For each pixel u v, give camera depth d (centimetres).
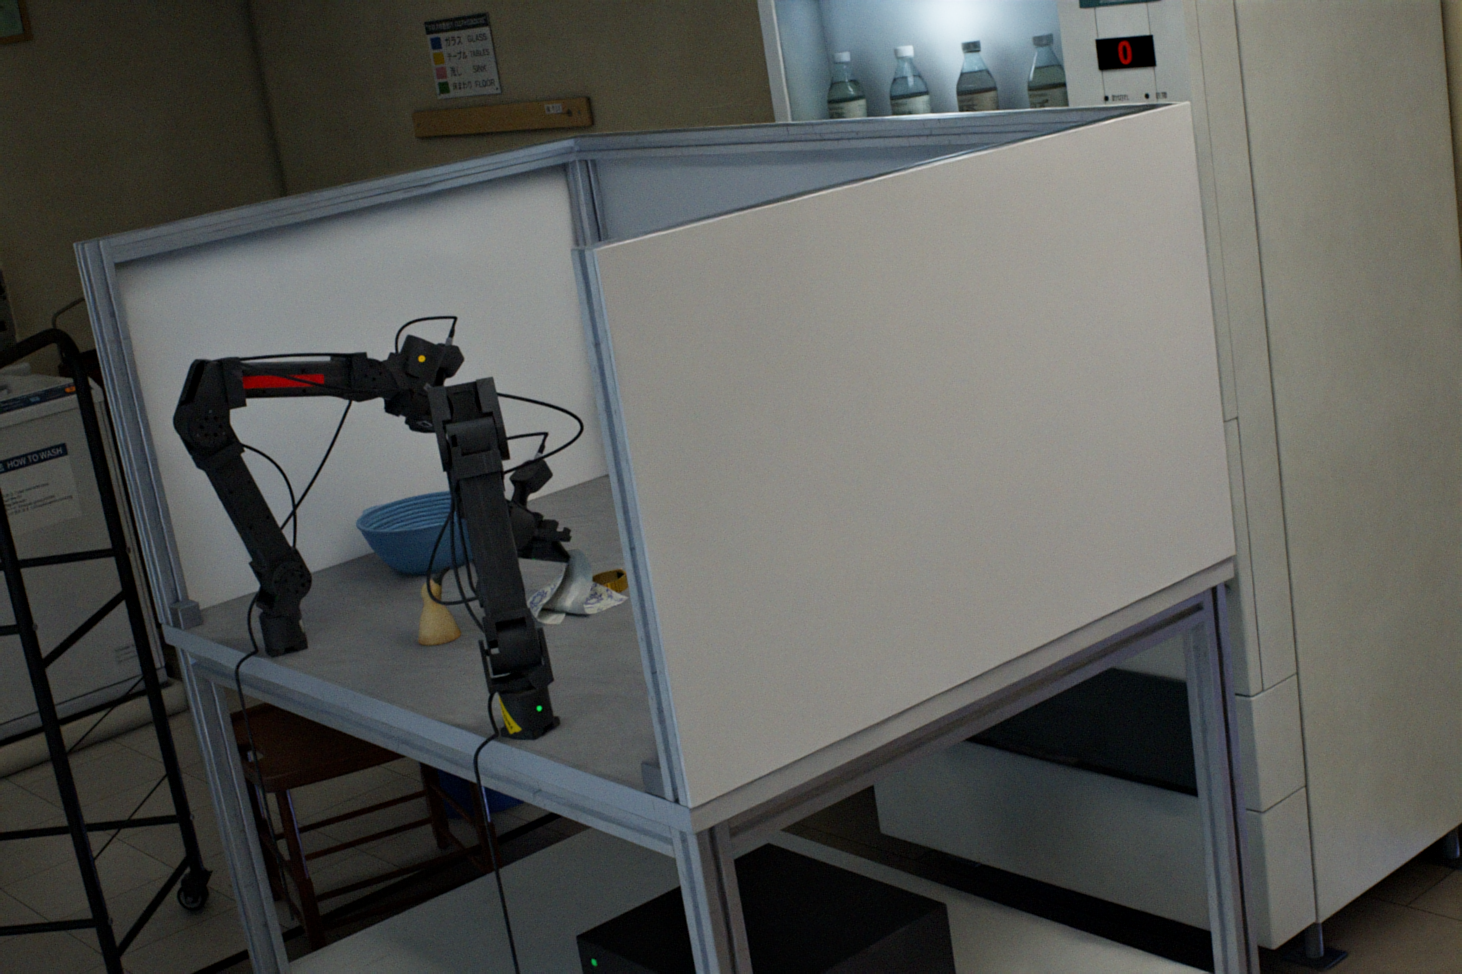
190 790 502.8
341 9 588.4
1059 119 279.5
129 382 318.3
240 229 327.0
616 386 214.1
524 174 364.4
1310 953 343.5
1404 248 333.2
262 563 299.1
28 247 590.0
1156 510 270.2
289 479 341.0
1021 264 249.8
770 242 224.7
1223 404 305.4
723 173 342.9
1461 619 354.9
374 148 595.2
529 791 253.8
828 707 236.5
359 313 346.4
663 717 225.4
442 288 356.1
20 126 585.2
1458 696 356.6
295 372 297.8
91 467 543.1
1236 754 288.9
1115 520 265.2
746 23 463.9
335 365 301.1
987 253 246.0
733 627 226.4
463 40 546.7
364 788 487.5
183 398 294.6
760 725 230.2
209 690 330.2
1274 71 306.5
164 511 323.2
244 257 332.2
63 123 593.4
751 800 231.2
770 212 224.3
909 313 238.8
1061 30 308.8
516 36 529.5
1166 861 339.4
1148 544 269.8
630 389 214.7
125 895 445.2
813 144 318.3
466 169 353.3
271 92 631.0
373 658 294.4
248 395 294.5
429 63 562.4
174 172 617.3
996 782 365.3
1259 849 323.5
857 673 238.9
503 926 349.8
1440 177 338.6
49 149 591.4
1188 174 268.1
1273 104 307.0
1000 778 364.2
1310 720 327.3
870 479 237.3
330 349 343.6
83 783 518.6
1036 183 250.2
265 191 637.4
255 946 339.2
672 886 355.6
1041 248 251.8
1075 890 357.7
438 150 570.6
